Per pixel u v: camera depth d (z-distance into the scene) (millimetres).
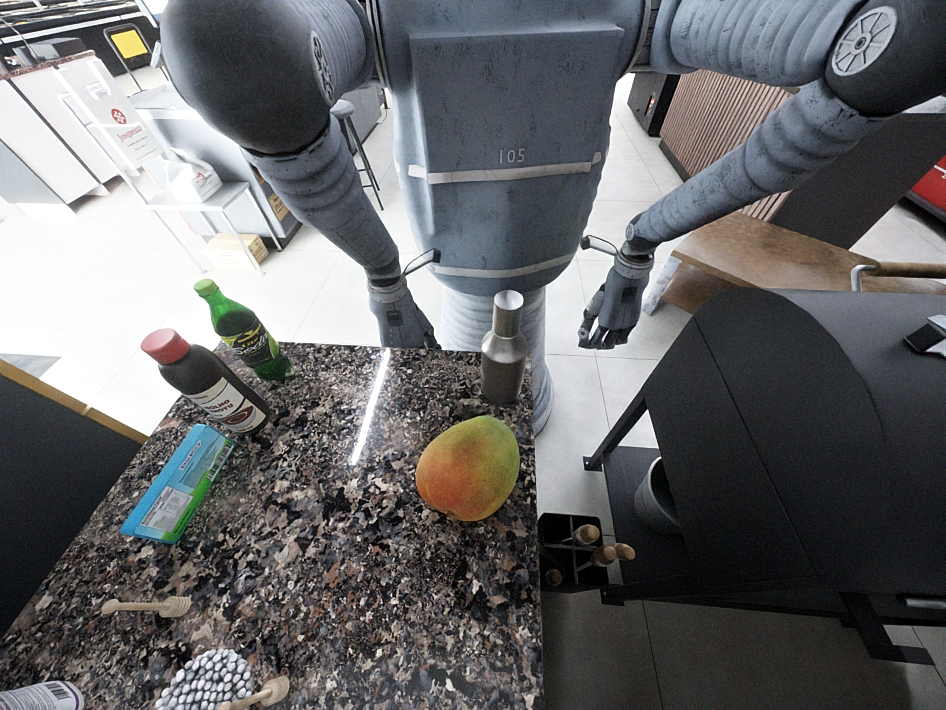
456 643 393
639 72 633
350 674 378
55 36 5134
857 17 295
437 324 1946
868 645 402
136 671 382
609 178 3091
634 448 1272
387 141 3771
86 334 1946
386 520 479
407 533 468
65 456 512
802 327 464
